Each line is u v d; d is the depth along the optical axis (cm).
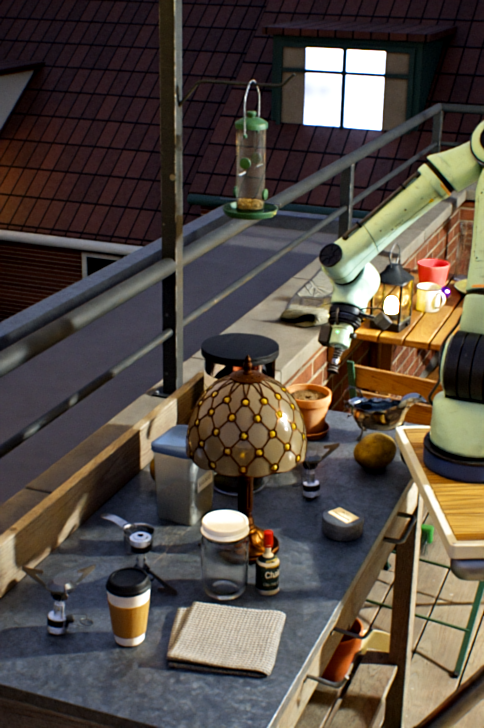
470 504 193.5
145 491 216.1
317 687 254.5
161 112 263.6
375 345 405.2
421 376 504.3
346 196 412.4
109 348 548.3
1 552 178.7
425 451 206.8
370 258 217.6
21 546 184.4
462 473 200.6
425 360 508.7
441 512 190.9
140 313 599.7
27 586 184.0
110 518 198.6
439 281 386.5
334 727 241.7
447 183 211.3
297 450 184.3
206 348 237.1
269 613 175.6
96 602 180.0
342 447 236.3
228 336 244.5
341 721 243.6
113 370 253.9
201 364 308.9
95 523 204.1
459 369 197.5
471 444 199.7
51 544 193.9
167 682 161.0
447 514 189.9
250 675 162.6
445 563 364.5
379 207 214.4
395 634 260.5
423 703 297.5
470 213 536.9
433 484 200.3
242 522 179.3
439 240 500.0
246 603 180.5
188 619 174.0
